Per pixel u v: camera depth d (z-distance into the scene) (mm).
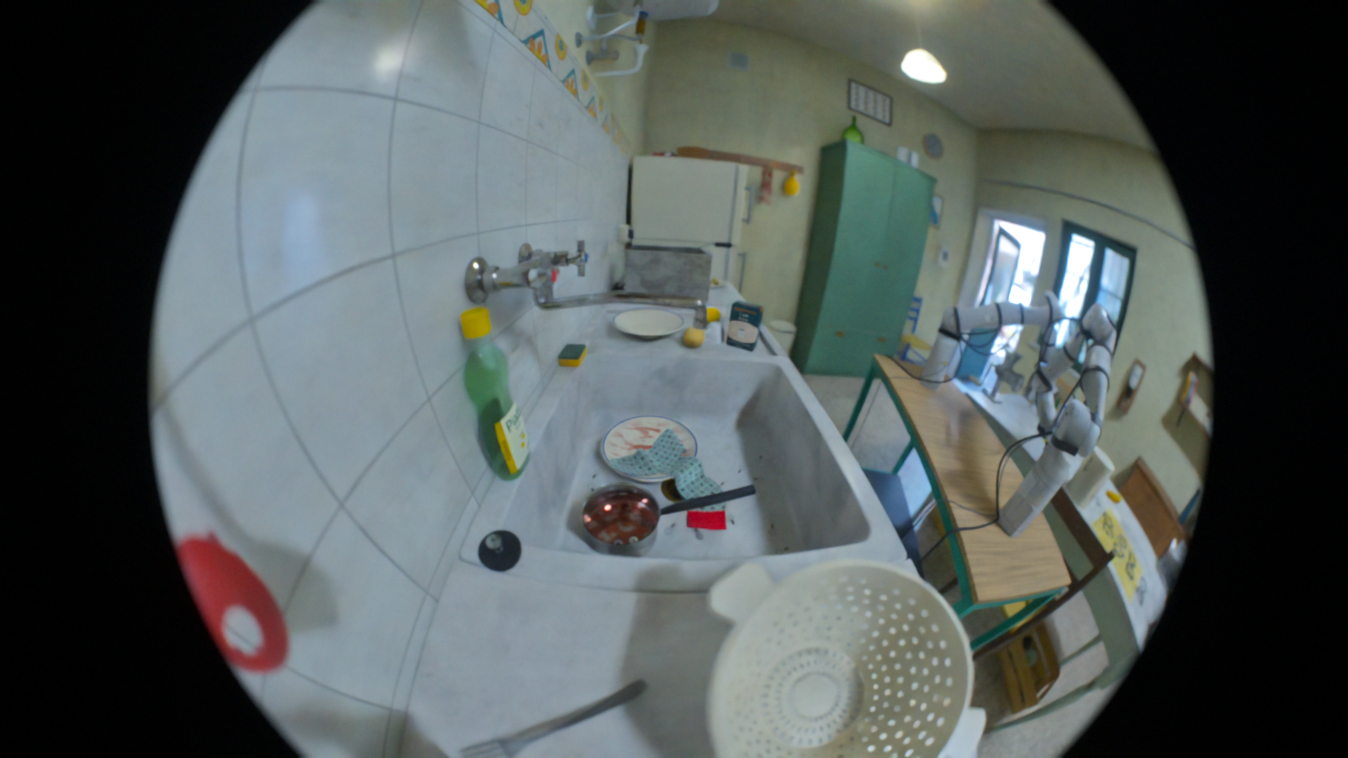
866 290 2204
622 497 559
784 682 186
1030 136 851
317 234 88
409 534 200
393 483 190
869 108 1685
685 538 523
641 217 1500
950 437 686
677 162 1347
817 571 211
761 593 195
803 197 2223
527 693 158
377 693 71
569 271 700
